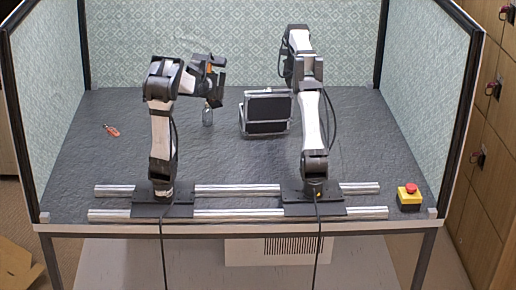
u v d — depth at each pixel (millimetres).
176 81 1725
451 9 1728
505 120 2311
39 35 1892
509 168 2274
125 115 2439
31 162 1827
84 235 1858
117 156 2170
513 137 2238
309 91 1938
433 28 1978
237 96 2610
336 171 2128
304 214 1852
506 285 2417
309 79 1927
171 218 1849
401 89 2380
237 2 2499
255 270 2419
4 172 3201
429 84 2044
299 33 2038
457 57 1775
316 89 1920
